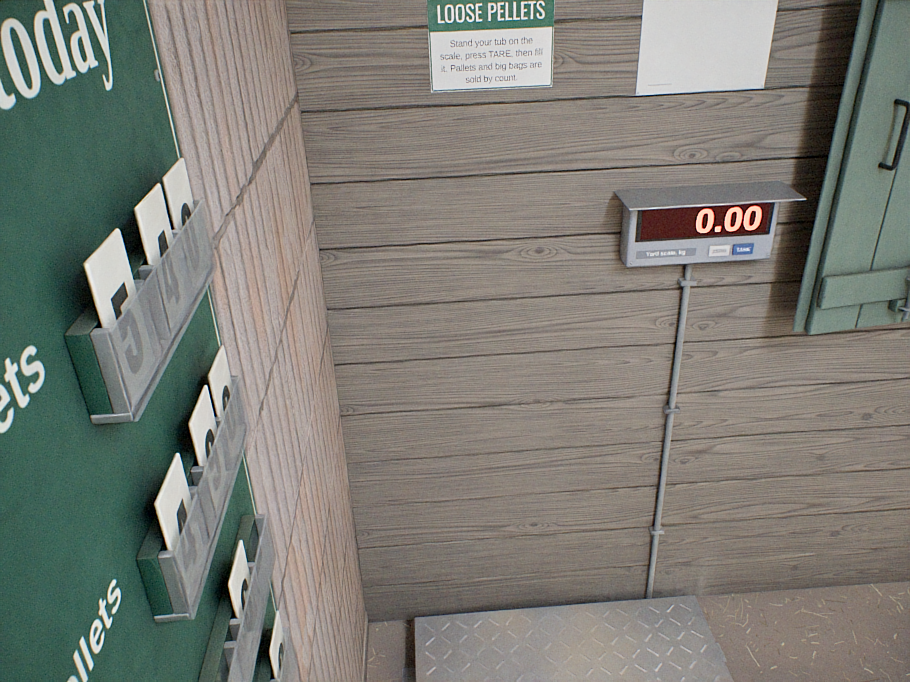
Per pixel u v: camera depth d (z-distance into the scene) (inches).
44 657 13.90
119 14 19.54
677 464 78.55
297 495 47.03
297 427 48.53
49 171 15.20
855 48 54.87
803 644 83.27
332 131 59.63
